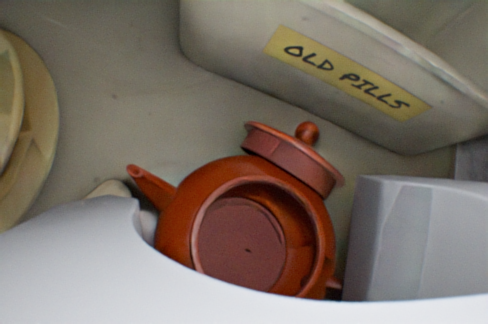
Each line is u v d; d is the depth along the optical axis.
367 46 0.128
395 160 0.210
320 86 0.168
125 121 0.173
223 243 0.163
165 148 0.175
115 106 0.174
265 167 0.141
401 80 0.139
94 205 0.066
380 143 0.202
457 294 0.053
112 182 0.156
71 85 0.171
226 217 0.167
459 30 0.203
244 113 0.192
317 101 0.182
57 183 0.156
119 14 0.191
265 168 0.141
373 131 0.191
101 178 0.162
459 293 0.052
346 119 0.190
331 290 0.133
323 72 0.155
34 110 0.150
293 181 0.142
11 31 0.171
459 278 0.053
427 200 0.062
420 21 0.235
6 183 0.138
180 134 0.179
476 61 0.180
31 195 0.140
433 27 0.229
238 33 0.148
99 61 0.179
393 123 0.175
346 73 0.149
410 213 0.067
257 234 0.168
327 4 0.110
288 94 0.186
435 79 0.129
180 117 0.182
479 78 0.175
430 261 0.061
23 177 0.141
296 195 0.137
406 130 0.176
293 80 0.171
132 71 0.182
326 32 0.129
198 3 0.137
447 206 0.057
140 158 0.170
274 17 0.131
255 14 0.133
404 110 0.159
